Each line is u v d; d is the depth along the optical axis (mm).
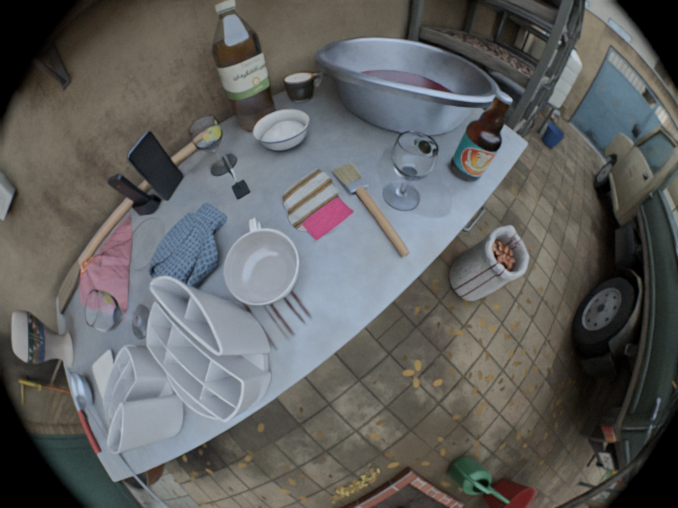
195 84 334
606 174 1299
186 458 663
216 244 316
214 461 693
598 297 817
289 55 433
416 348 1008
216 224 315
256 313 274
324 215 329
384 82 278
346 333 266
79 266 274
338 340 262
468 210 341
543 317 1026
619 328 477
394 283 292
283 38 377
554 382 827
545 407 764
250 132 431
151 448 159
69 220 239
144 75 219
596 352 613
